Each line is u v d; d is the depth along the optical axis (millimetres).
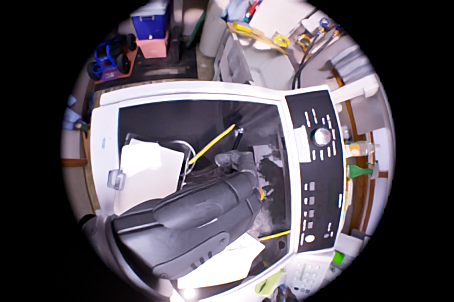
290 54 664
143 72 908
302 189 289
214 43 1034
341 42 282
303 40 503
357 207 366
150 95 170
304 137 285
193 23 888
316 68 519
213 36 926
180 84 188
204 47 1113
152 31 592
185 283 143
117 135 140
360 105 319
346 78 345
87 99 578
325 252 238
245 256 208
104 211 111
